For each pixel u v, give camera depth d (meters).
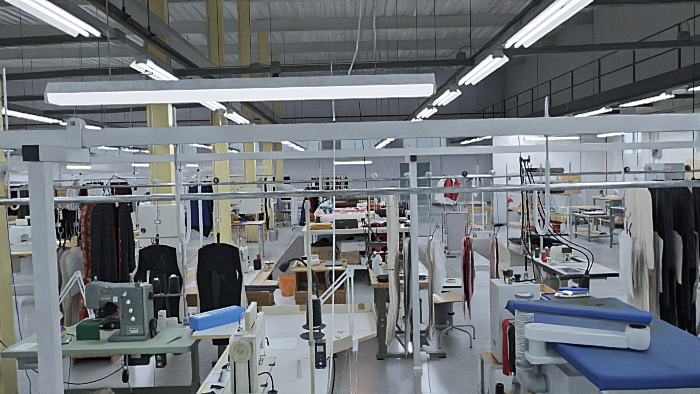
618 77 16.436
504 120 1.990
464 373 5.089
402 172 28.069
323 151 4.646
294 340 3.298
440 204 28.125
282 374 2.755
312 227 9.125
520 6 17.419
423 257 11.717
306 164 27.927
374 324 3.600
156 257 4.780
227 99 2.638
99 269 4.614
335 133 1.983
